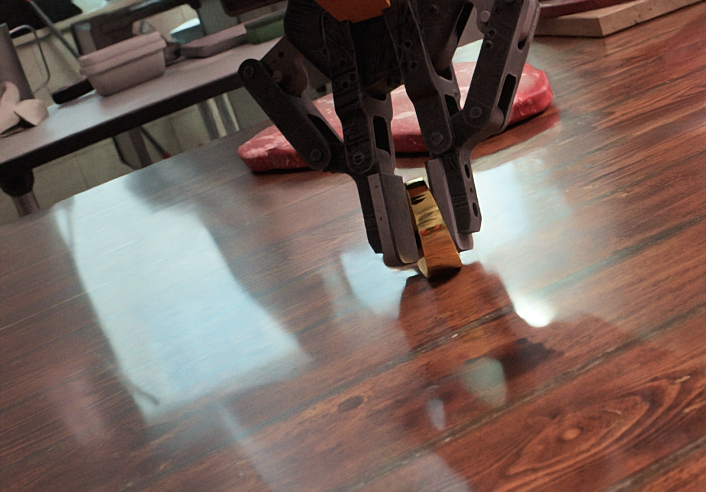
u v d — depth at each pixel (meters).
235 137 0.928
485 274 0.451
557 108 0.695
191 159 0.890
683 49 0.763
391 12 0.450
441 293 0.444
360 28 0.462
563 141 0.615
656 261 0.416
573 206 0.503
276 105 0.467
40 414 0.438
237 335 0.462
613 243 0.445
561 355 0.362
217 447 0.364
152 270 0.599
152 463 0.366
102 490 0.356
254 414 0.382
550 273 0.433
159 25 4.413
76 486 0.364
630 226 0.459
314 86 2.699
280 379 0.405
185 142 4.555
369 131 0.461
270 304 0.488
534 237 0.477
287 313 0.471
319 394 0.383
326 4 0.440
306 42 0.466
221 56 1.672
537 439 0.315
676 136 0.565
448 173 0.461
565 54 0.863
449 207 0.457
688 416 0.305
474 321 0.408
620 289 0.400
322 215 0.607
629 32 0.880
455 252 0.448
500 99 0.472
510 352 0.374
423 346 0.398
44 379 0.477
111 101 1.540
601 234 0.459
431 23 0.457
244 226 0.632
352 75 0.455
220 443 0.367
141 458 0.372
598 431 0.310
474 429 0.330
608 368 0.344
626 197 0.495
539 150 0.611
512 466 0.304
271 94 0.467
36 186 4.258
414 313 0.431
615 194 0.503
